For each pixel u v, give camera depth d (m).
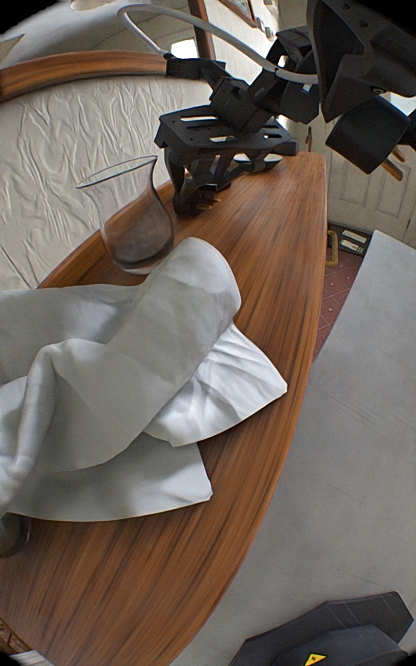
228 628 0.091
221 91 0.112
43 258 0.173
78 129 0.137
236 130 0.138
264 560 0.136
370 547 0.118
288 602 0.103
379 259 0.334
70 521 0.087
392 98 0.576
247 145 0.141
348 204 1.595
